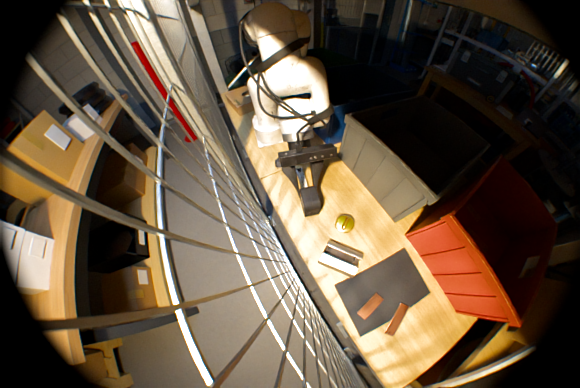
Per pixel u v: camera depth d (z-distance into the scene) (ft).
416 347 0.841
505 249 1.134
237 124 2.429
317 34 2.804
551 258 0.664
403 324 0.982
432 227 1.051
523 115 2.144
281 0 4.525
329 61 2.964
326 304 2.835
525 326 0.494
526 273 0.912
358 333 0.989
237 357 0.234
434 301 1.047
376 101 1.690
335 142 2.077
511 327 0.636
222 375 0.165
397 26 7.112
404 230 1.455
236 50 5.722
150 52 0.596
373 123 1.727
